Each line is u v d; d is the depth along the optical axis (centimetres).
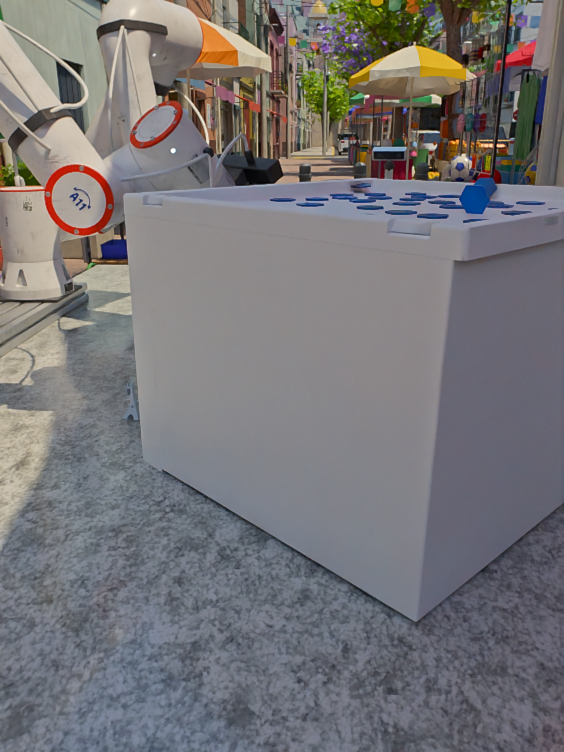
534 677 44.5
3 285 133.1
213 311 58.6
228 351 58.3
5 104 71.8
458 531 49.9
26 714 41.8
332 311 47.9
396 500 47.6
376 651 46.8
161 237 61.9
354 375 47.8
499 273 44.0
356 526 51.3
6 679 44.6
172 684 44.1
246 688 43.7
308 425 52.8
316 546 55.5
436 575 49.3
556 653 46.5
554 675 44.6
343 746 39.5
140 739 40.0
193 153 83.7
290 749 39.3
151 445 72.8
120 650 47.0
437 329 41.6
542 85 512.6
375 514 49.5
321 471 52.9
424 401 43.7
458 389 44.2
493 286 43.9
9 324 116.0
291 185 77.3
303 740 39.9
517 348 48.9
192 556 57.6
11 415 87.6
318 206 67.3
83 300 148.4
